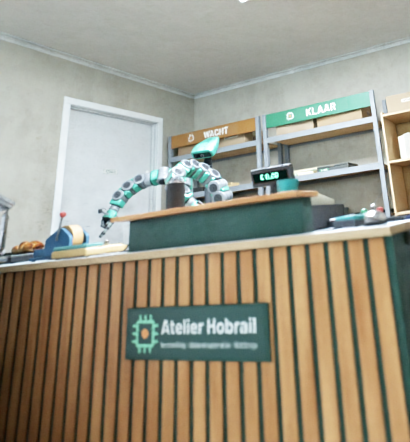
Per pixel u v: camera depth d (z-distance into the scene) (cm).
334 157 361.2
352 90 370.2
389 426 113.7
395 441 111.6
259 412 128.9
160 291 154.0
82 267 172.5
